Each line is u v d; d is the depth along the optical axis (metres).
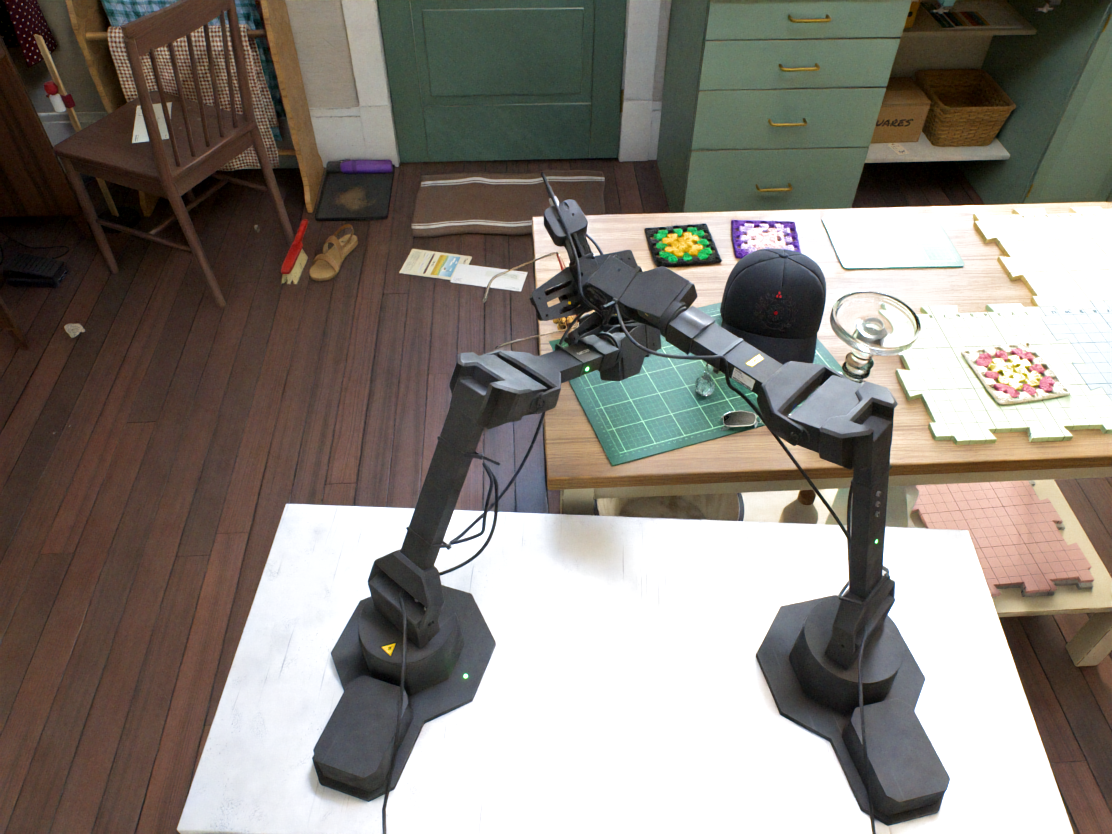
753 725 1.087
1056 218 1.753
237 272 2.858
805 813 1.013
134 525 2.141
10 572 2.042
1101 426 1.356
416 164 3.345
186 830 0.994
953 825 1.006
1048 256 1.662
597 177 3.272
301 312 2.718
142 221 3.058
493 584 1.227
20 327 2.537
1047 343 1.485
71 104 2.723
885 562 1.259
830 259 1.665
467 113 3.198
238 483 2.237
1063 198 2.949
